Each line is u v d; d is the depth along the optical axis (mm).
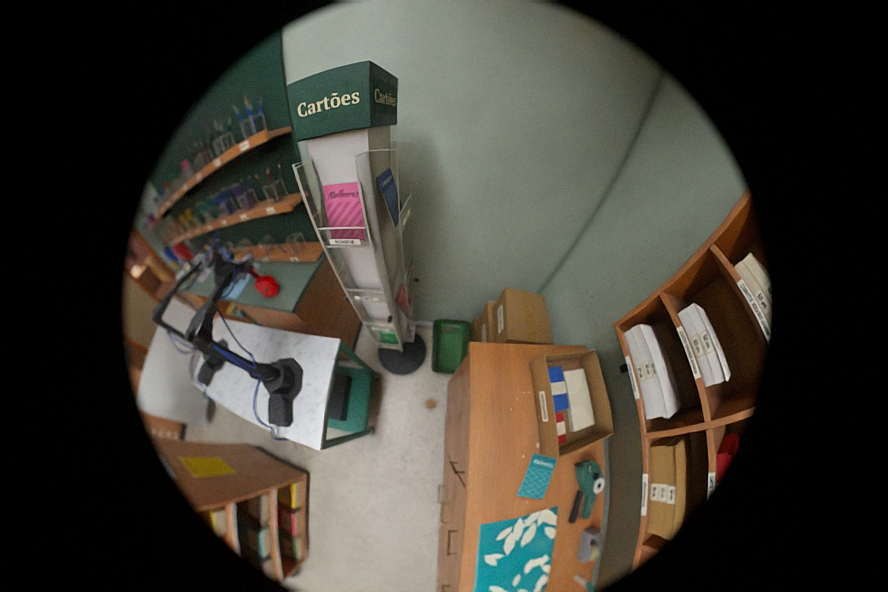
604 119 271
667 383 190
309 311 765
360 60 189
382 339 967
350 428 894
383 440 1046
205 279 604
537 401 497
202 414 537
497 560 183
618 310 510
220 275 306
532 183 574
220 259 423
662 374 203
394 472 916
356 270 553
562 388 515
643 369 247
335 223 370
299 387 523
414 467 959
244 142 220
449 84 295
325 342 656
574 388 516
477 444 428
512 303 918
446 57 212
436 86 301
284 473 577
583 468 337
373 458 953
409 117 393
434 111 378
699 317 126
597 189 517
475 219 753
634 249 426
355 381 1078
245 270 467
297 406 487
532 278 1051
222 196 427
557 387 517
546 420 428
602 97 206
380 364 1380
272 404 423
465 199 673
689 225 191
